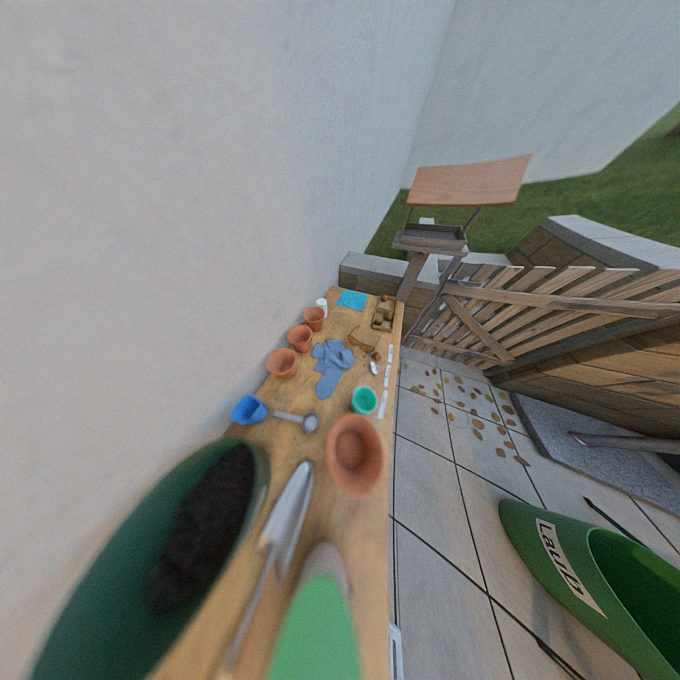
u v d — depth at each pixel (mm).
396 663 788
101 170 211
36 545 276
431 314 1237
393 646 800
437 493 1027
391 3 850
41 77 191
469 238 2192
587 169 3974
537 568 890
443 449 1156
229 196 316
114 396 262
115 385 258
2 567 264
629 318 1005
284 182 432
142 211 233
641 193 2827
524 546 912
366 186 1201
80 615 281
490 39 3442
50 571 301
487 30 3417
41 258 196
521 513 935
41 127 190
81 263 210
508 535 972
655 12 3261
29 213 190
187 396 348
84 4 207
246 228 358
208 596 262
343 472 382
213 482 388
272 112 373
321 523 374
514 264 1727
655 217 2245
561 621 886
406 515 967
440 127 3948
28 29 189
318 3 457
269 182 390
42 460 242
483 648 826
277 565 346
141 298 248
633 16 3276
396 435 1187
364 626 326
